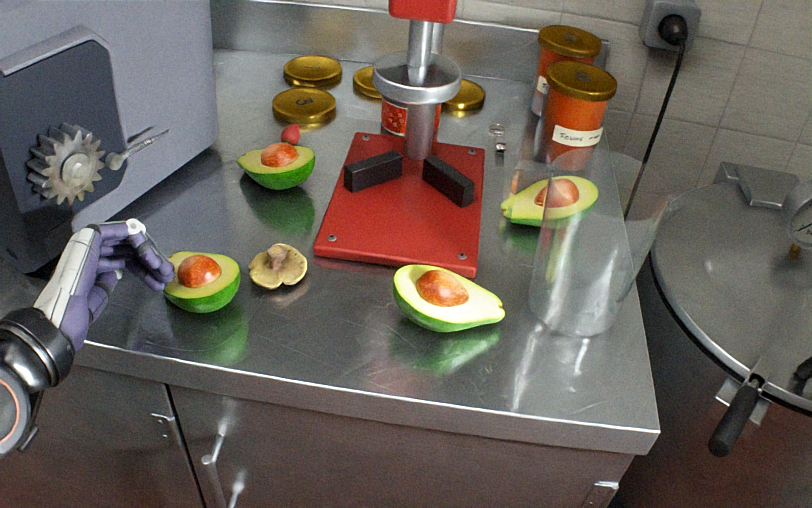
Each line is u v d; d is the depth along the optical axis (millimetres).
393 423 588
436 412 569
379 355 598
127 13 603
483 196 794
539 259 714
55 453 769
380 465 663
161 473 750
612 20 964
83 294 484
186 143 760
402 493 695
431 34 605
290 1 1001
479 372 591
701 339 733
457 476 659
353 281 668
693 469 814
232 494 750
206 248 690
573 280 693
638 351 621
